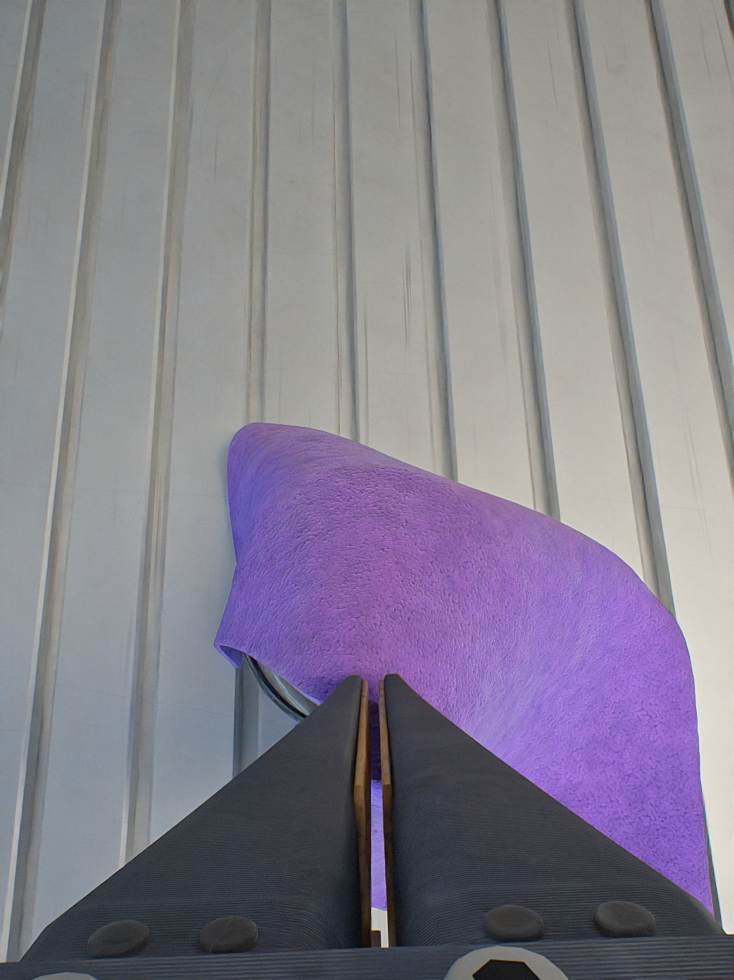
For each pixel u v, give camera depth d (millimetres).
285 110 406
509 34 416
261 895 64
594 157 403
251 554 231
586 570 272
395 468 243
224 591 327
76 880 295
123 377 361
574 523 331
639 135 392
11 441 353
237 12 428
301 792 90
